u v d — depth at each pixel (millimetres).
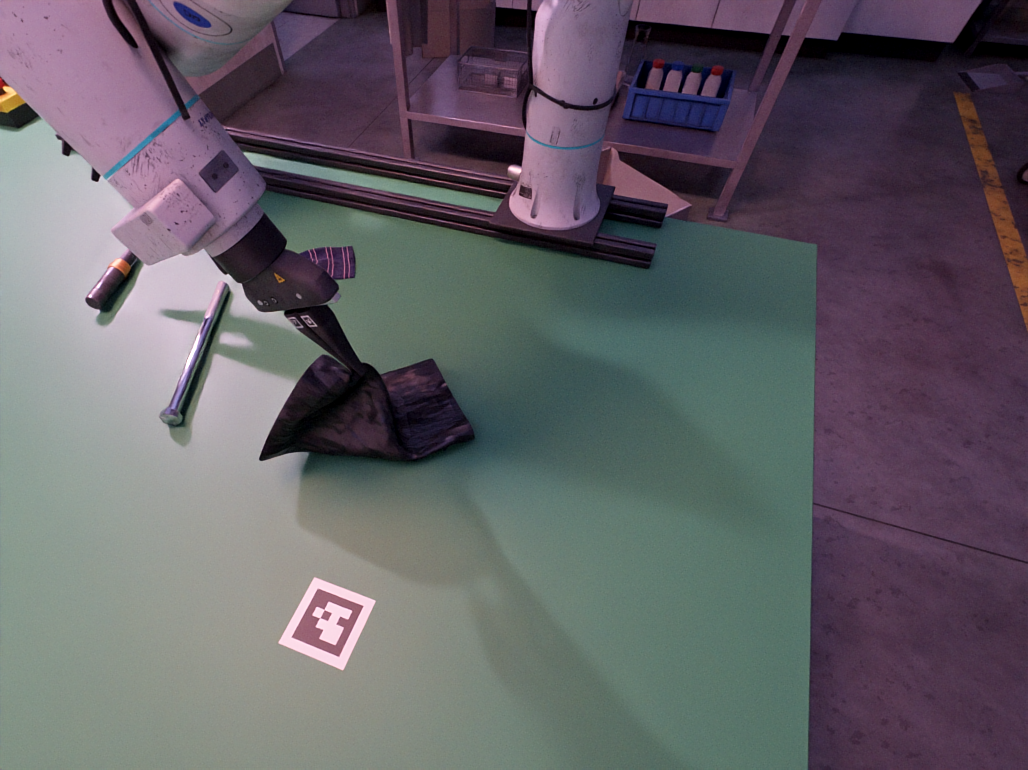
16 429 682
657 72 2128
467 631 523
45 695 500
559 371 713
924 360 1658
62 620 540
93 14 309
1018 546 1307
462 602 540
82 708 493
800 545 565
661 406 675
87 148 348
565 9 610
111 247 899
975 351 1673
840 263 1933
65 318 801
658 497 602
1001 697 1120
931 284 1856
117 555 579
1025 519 1347
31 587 561
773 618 522
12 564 576
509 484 616
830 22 2749
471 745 468
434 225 910
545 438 652
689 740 465
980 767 1051
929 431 1507
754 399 678
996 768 1049
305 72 3000
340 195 931
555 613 531
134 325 788
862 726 1097
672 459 630
